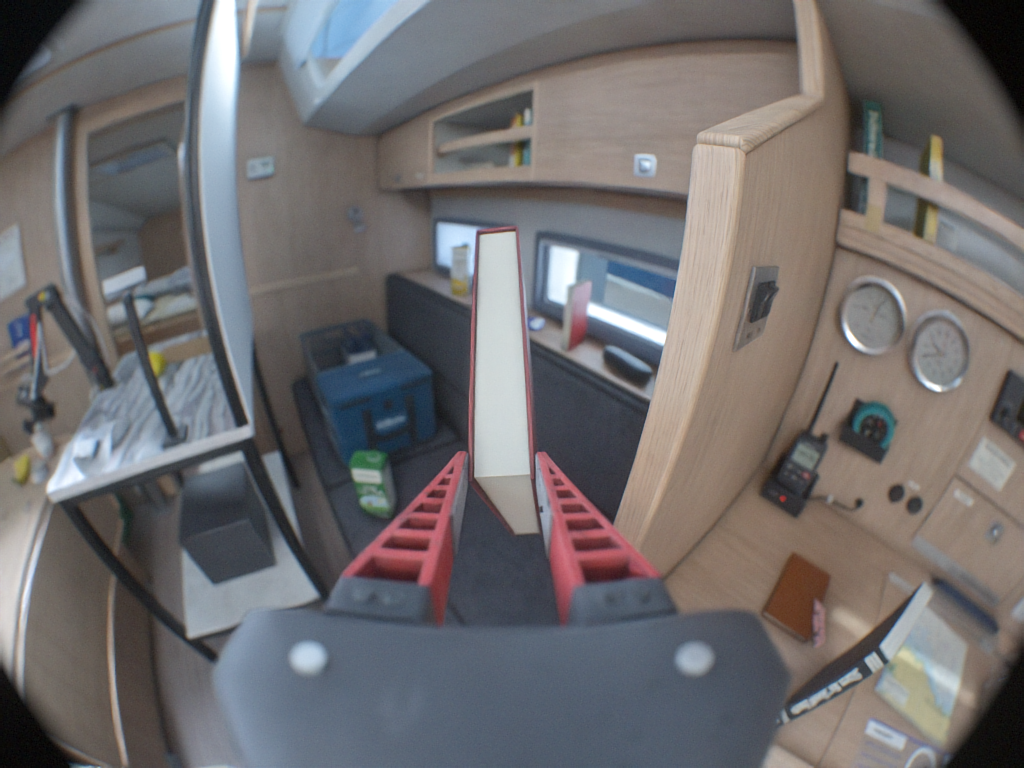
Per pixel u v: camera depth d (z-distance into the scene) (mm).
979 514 216
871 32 120
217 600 803
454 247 1331
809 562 397
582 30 407
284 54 842
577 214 1012
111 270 2031
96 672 292
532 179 739
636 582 76
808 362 509
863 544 409
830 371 476
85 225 686
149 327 1758
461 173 947
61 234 569
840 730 164
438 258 1734
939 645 170
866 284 365
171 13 299
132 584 508
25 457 435
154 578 946
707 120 402
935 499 308
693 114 415
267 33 675
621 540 94
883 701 163
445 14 410
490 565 846
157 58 472
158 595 887
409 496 1041
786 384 438
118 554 708
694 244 150
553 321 1193
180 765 344
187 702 572
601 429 797
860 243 356
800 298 302
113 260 2045
